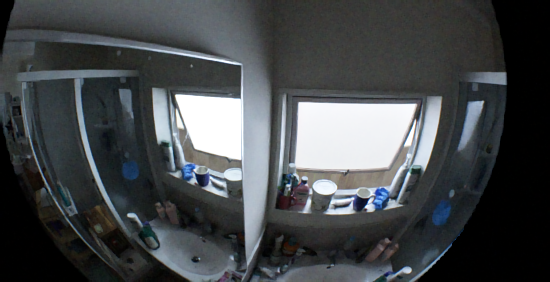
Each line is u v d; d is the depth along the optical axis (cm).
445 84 33.0
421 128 47.7
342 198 63.5
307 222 59.2
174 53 11.6
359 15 48.6
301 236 59.4
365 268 26.3
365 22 48.0
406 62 42.4
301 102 73.5
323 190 58.8
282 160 70.2
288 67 60.1
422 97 47.7
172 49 11.3
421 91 39.3
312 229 57.3
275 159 62.6
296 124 78.9
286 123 74.0
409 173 42.6
